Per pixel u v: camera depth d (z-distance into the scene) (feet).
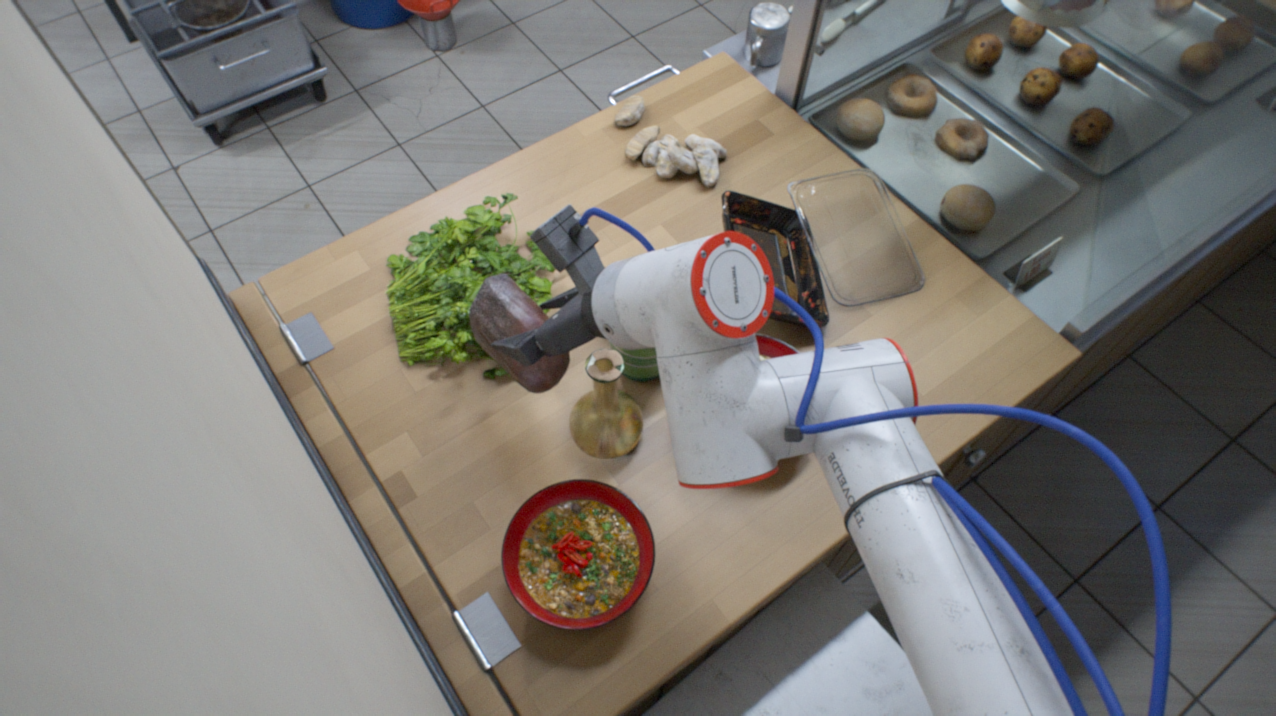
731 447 1.979
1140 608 5.940
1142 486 6.437
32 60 1.989
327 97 8.684
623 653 2.850
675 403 2.028
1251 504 6.368
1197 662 5.750
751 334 1.990
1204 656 5.772
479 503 3.135
